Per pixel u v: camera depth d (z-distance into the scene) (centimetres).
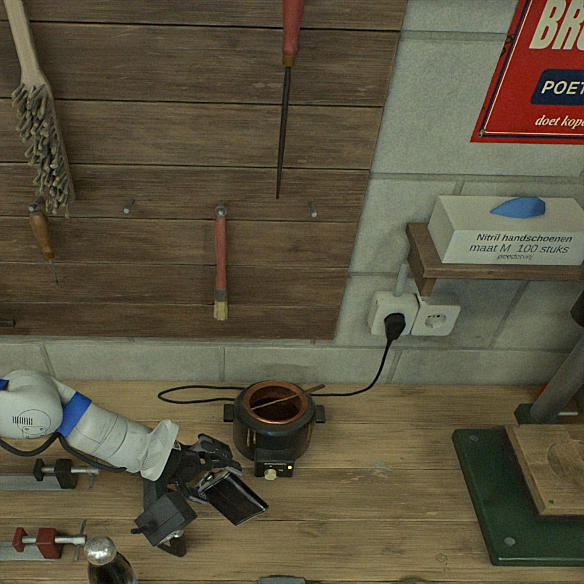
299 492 114.4
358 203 94.5
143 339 123.1
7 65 77.5
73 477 111.2
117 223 97.4
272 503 112.6
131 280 107.4
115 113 82.6
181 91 80.2
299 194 93.2
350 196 93.5
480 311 116.8
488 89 81.8
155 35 74.6
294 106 82.0
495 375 133.1
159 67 77.7
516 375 133.1
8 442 121.1
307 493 114.3
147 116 83.0
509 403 132.0
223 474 85.5
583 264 92.1
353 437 124.2
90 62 77.2
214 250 102.0
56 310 113.5
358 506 112.6
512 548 103.4
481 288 111.9
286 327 117.5
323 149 87.1
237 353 126.7
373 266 107.6
